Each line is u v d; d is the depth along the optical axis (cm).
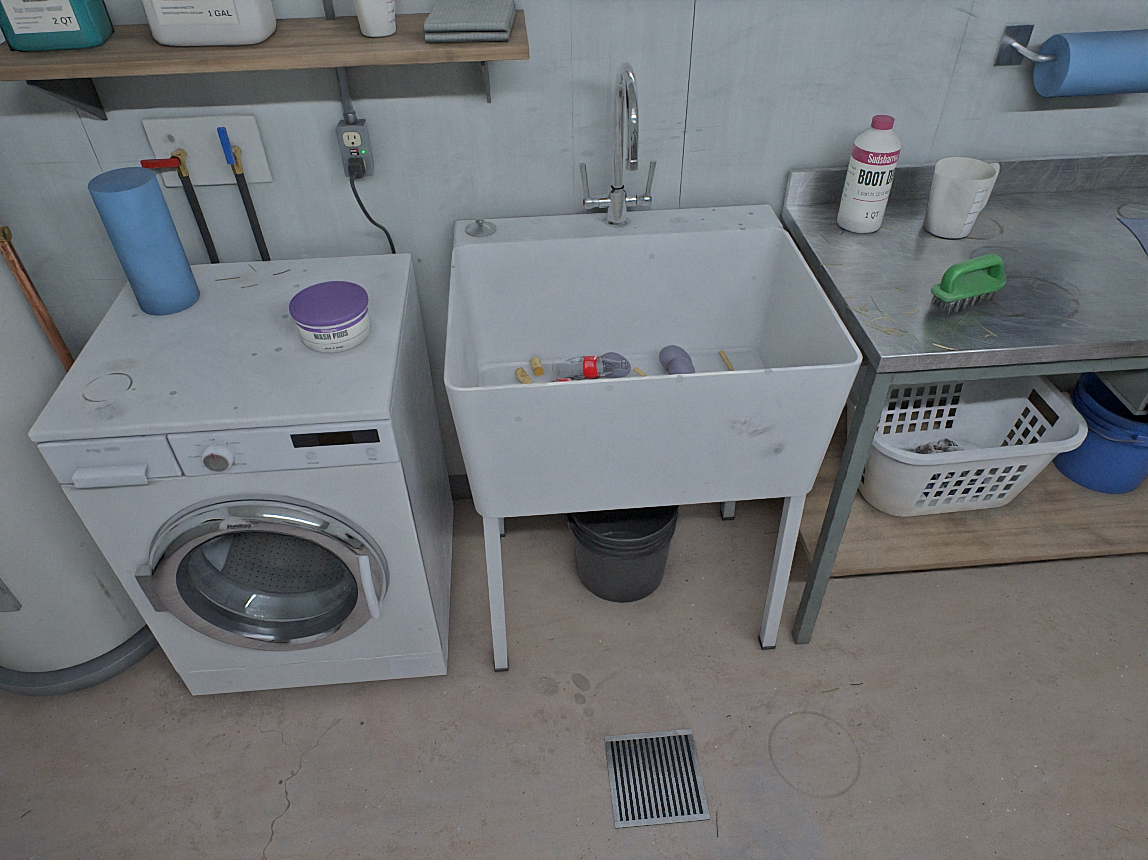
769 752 176.5
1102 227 170.0
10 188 165.0
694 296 181.0
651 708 184.8
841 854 160.3
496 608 176.3
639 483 151.1
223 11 130.7
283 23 145.5
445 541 205.4
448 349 139.8
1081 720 181.0
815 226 172.3
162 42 134.6
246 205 167.3
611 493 152.5
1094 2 158.8
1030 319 144.1
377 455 141.5
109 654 197.5
